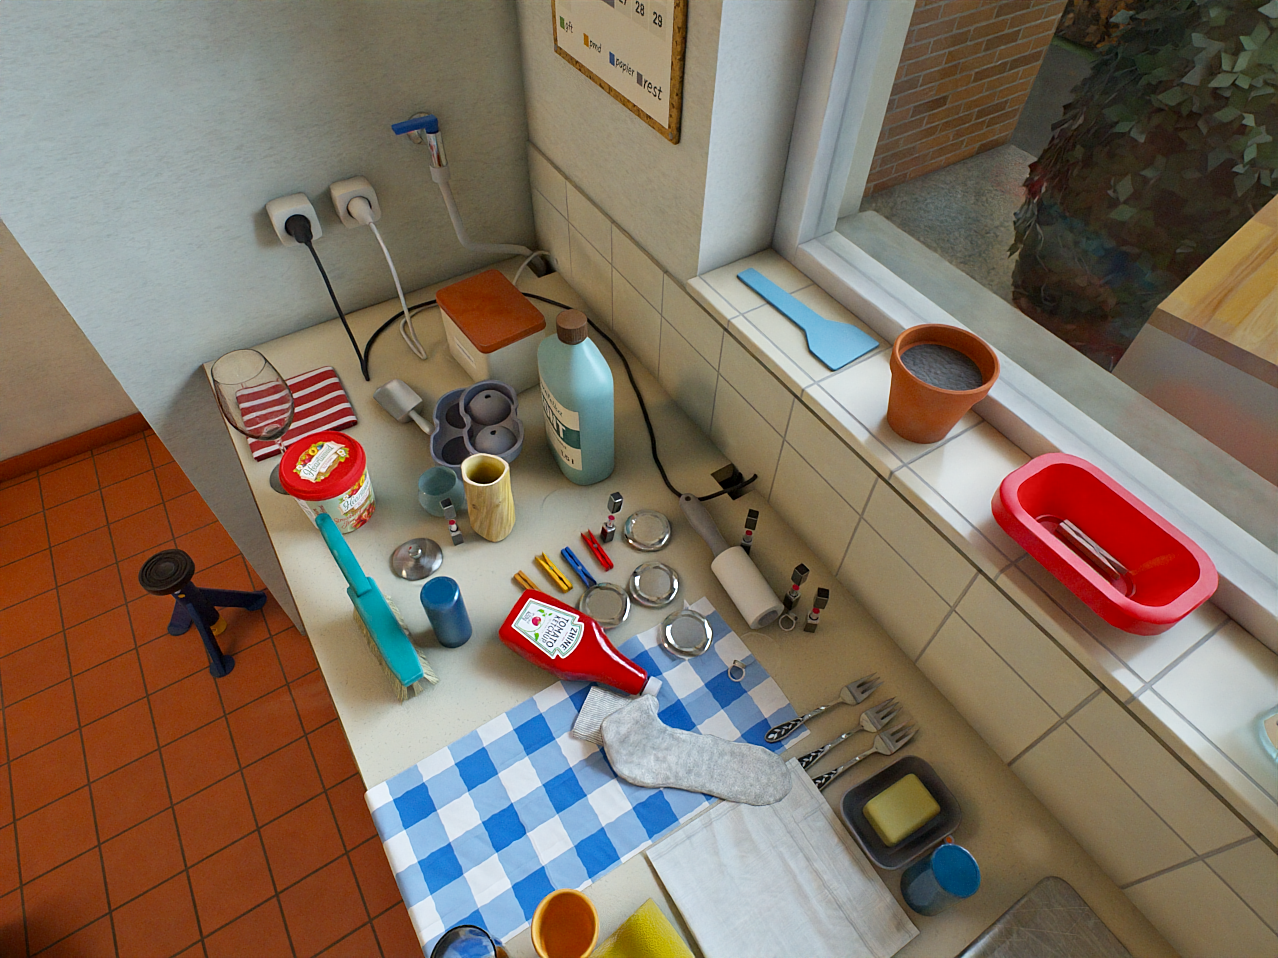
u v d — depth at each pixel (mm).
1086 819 808
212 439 1420
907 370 786
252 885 1601
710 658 964
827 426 923
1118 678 681
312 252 1154
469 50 1195
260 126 1107
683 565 1057
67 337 2103
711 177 941
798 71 902
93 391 2244
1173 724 655
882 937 775
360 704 927
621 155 1095
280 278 1279
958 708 926
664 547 1076
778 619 1006
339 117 1157
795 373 927
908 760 872
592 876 809
